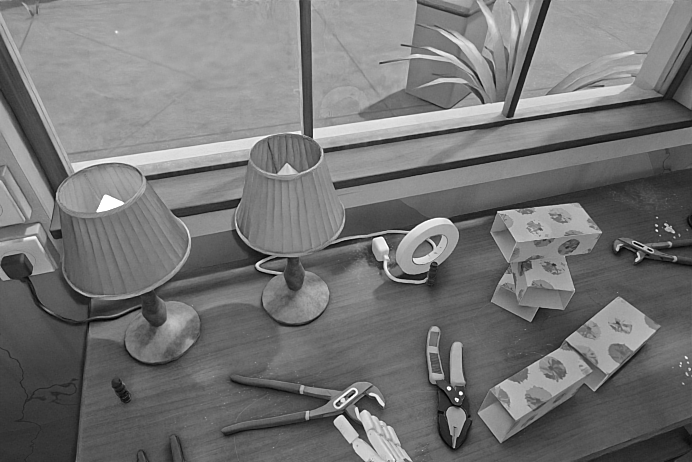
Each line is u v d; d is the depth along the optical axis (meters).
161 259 0.627
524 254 0.813
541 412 0.711
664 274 0.958
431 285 0.914
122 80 3.235
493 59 2.037
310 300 0.852
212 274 0.918
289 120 2.937
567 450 0.699
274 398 0.741
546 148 1.032
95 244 0.576
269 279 0.914
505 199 1.161
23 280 0.804
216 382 0.757
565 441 0.708
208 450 0.682
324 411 0.714
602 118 1.115
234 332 0.825
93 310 0.849
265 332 0.828
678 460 1.529
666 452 1.330
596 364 0.744
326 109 3.048
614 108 1.151
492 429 0.715
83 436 0.690
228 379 0.762
